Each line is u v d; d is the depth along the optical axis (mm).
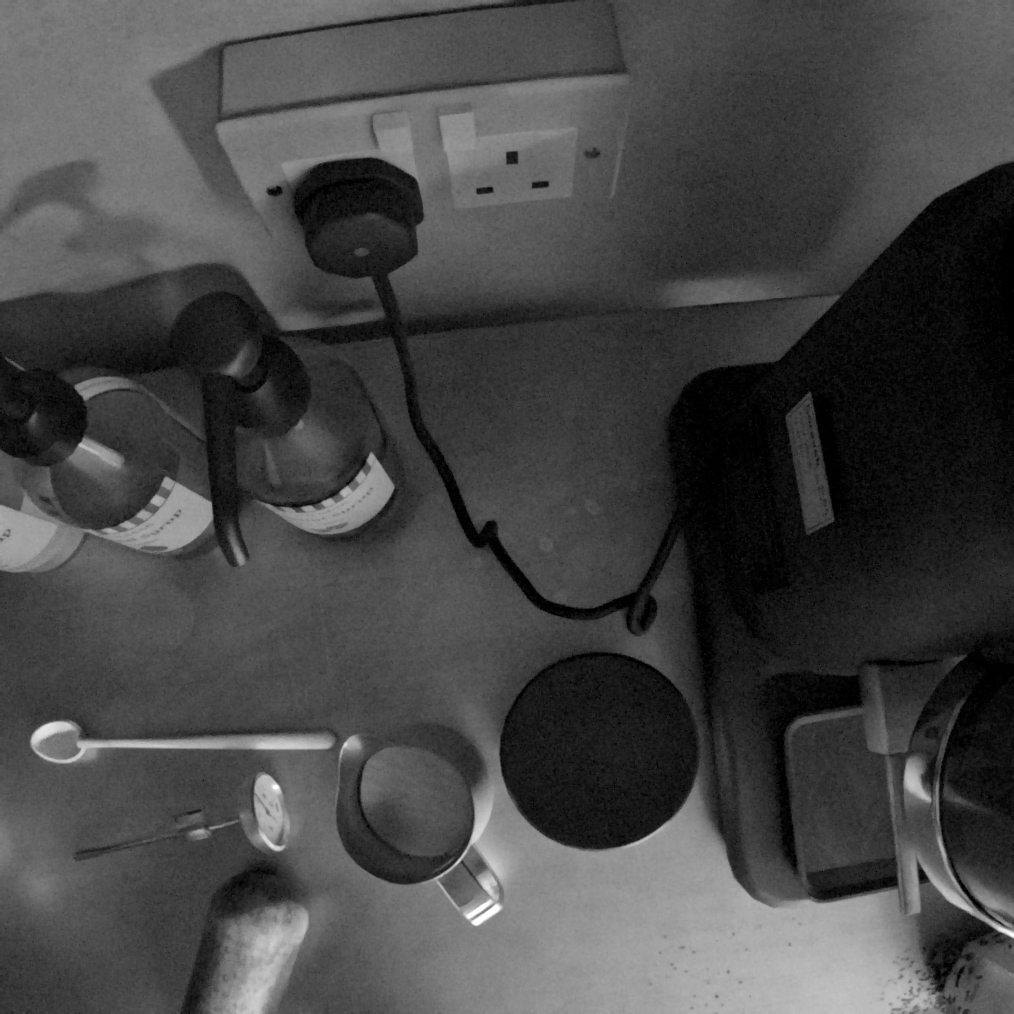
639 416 545
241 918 441
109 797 506
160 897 494
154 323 530
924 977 470
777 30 322
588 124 310
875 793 456
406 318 573
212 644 524
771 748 466
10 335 513
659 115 377
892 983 471
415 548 532
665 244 506
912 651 353
